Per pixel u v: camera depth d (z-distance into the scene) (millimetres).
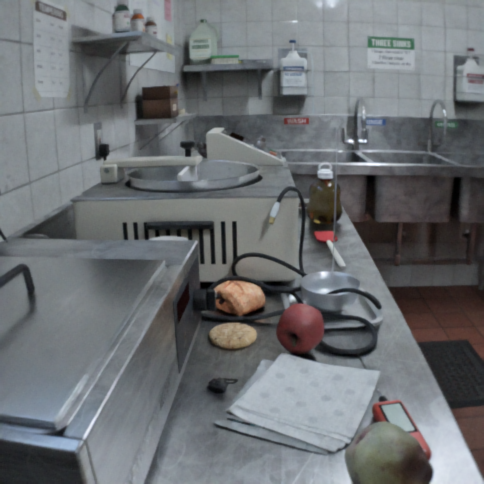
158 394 469
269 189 894
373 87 2794
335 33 2720
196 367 634
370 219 3032
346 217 1378
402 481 361
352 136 2846
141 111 1890
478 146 2791
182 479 430
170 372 523
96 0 1328
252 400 542
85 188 1329
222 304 797
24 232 939
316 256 1058
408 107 2809
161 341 487
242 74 2836
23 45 929
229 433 500
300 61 2643
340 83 2805
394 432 383
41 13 991
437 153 2756
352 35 2714
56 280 532
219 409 543
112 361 378
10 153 912
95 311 453
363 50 2735
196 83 2871
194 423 517
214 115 2881
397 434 380
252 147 1167
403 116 2787
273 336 714
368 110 2837
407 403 533
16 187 942
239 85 2856
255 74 2830
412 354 641
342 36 2721
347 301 745
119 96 1606
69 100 1189
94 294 493
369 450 375
